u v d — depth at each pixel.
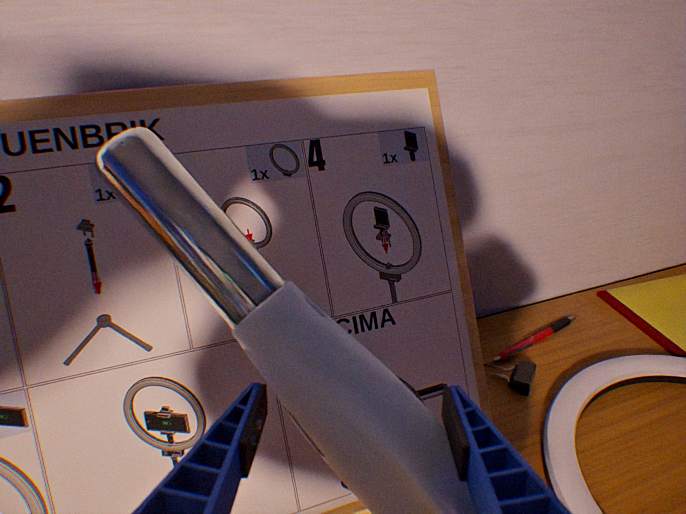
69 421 0.310
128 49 0.333
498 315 0.596
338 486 0.367
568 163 0.533
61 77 0.326
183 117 0.335
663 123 0.558
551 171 0.530
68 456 0.310
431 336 0.393
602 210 0.590
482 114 0.463
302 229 0.361
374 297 0.378
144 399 0.325
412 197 0.390
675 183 0.618
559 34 0.452
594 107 0.509
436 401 0.394
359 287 0.374
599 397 0.484
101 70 0.333
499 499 0.121
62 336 0.310
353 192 0.374
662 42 0.501
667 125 0.562
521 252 0.573
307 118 0.363
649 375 0.491
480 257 0.552
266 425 0.350
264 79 0.376
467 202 0.507
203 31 0.345
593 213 0.587
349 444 0.144
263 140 0.353
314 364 0.144
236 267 0.147
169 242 0.148
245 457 0.133
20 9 0.301
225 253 0.147
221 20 0.346
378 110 0.381
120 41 0.329
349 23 0.379
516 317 0.593
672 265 0.704
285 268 0.356
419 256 0.391
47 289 0.307
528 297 0.617
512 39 0.437
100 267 0.318
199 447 0.130
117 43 0.329
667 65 0.518
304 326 0.146
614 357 0.534
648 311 0.598
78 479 0.311
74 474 0.311
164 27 0.335
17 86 0.319
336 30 0.378
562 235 0.585
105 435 0.317
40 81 0.323
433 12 0.399
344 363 0.147
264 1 0.350
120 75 0.339
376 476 0.143
